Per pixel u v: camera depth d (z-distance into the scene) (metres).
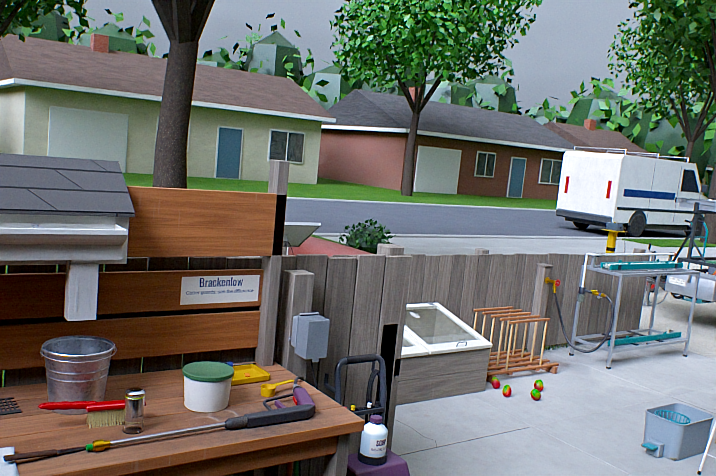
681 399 5.403
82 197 2.042
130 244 2.227
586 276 6.655
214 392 2.090
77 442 1.819
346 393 2.943
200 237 2.358
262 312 2.580
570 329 6.648
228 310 2.567
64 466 1.685
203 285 2.448
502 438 4.289
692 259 8.394
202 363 2.201
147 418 2.013
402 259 2.998
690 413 4.495
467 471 3.785
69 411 1.982
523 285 6.165
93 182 2.109
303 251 8.541
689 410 4.502
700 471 4.030
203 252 2.373
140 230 2.238
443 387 4.896
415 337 4.886
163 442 1.868
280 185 2.498
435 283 5.565
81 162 2.154
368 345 2.969
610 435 4.511
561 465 3.979
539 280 6.195
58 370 1.955
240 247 2.448
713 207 8.069
